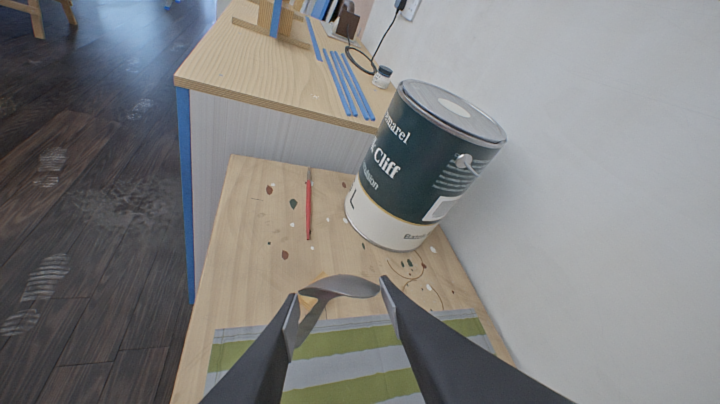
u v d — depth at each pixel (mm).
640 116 308
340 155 607
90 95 1603
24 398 695
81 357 787
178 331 919
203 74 466
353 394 281
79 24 2150
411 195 378
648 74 306
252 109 493
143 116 1640
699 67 271
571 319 344
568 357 341
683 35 285
